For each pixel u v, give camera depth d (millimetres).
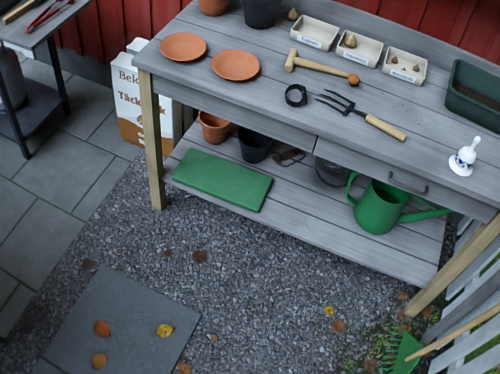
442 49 1519
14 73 2087
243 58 1468
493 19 1414
